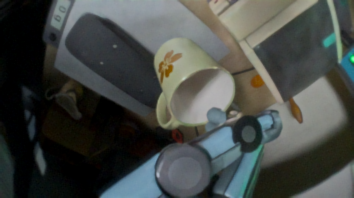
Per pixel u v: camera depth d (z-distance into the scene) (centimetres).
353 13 14.8
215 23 29.7
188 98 28.5
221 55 30.4
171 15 24.5
